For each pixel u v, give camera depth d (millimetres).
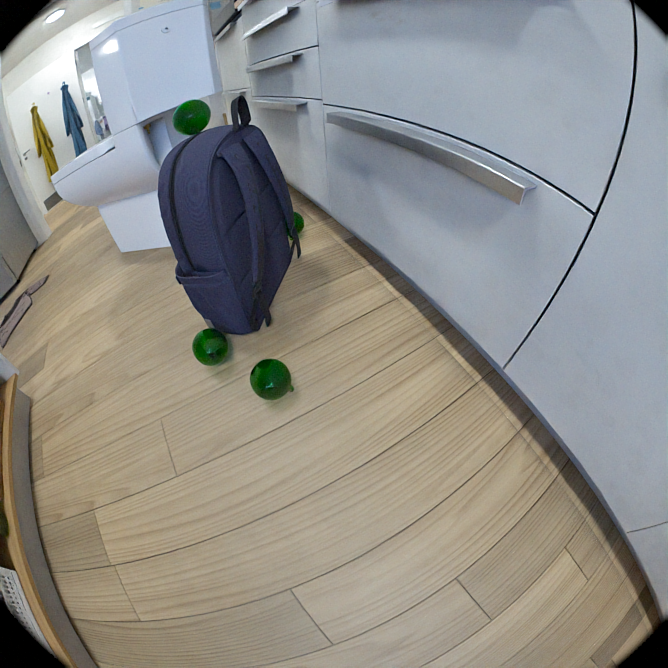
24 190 935
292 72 529
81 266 935
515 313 369
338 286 725
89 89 2714
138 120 445
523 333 369
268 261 641
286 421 514
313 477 448
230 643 226
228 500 417
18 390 454
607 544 256
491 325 428
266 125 854
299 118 636
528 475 409
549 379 347
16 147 1098
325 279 743
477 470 433
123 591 248
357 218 655
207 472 448
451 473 436
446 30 193
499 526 359
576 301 263
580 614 166
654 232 133
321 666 207
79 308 751
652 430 176
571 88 132
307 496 429
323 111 535
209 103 1557
